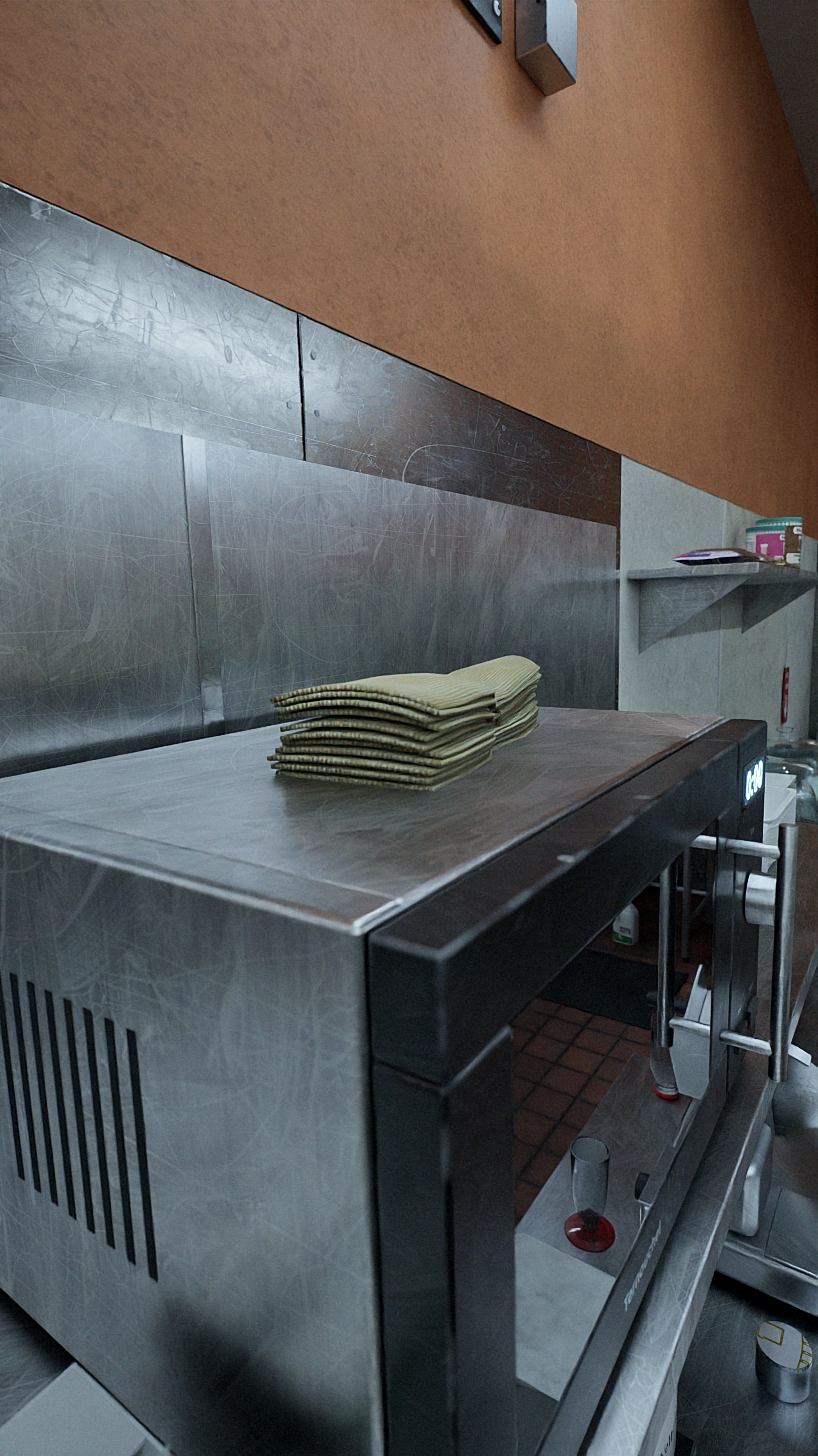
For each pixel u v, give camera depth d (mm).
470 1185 242
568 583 1301
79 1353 391
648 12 1444
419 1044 228
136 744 613
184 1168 311
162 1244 329
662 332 1631
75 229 547
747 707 2635
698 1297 448
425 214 896
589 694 1412
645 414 1575
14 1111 394
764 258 2401
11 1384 400
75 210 546
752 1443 860
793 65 2282
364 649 849
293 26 707
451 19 915
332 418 784
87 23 545
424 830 336
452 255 948
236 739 601
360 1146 250
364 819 357
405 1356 251
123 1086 329
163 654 629
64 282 542
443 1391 243
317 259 752
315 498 768
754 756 589
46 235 530
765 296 2449
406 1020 230
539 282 1146
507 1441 278
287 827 348
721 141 1912
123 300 581
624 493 1506
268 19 682
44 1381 401
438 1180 232
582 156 1243
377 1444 267
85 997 337
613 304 1394
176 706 643
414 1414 253
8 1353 417
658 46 1500
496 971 247
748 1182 1022
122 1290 356
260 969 265
